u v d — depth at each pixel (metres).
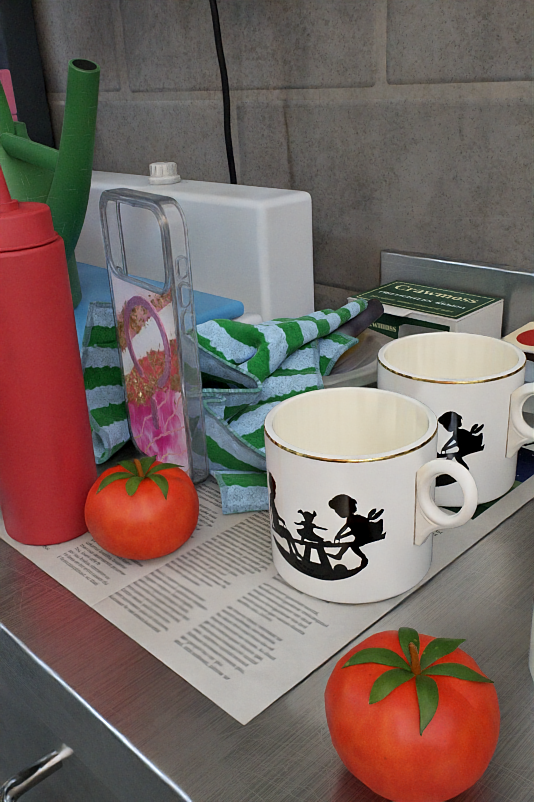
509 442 0.419
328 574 0.350
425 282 0.721
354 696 0.254
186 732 0.295
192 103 0.905
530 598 0.357
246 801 0.266
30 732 0.415
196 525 0.425
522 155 0.643
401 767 0.242
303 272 0.738
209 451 0.452
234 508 0.431
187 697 0.311
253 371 0.496
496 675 0.314
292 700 0.307
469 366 0.468
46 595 0.377
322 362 0.534
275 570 0.384
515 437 0.415
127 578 0.384
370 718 0.247
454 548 0.393
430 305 0.656
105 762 0.312
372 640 0.276
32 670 0.342
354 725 0.250
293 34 0.771
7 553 0.412
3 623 0.359
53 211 0.577
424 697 0.246
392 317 0.662
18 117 1.077
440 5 0.654
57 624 0.356
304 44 0.765
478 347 0.460
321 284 0.848
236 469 0.454
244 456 0.438
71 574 0.390
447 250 0.721
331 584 0.352
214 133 0.894
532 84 0.619
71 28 1.025
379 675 0.256
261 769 0.278
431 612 0.351
